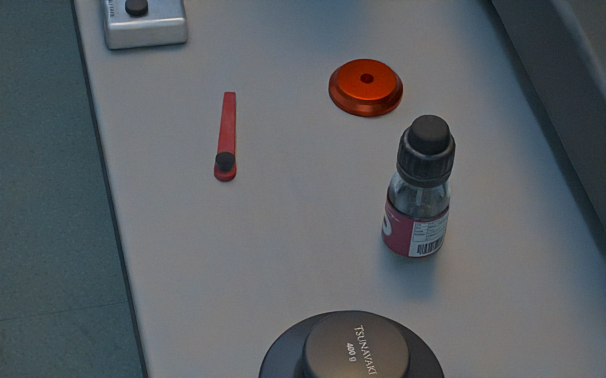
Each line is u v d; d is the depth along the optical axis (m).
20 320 1.527
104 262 1.588
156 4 0.736
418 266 0.651
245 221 0.663
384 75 0.722
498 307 0.638
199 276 0.640
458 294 0.642
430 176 0.611
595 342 0.628
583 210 0.680
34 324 1.525
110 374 1.488
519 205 0.680
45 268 1.577
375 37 0.754
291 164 0.689
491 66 0.744
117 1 0.736
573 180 0.693
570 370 0.617
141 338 0.618
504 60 0.748
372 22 0.762
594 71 0.619
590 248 0.664
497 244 0.663
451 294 0.641
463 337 0.626
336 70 0.727
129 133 0.697
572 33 0.636
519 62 0.748
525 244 0.664
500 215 0.675
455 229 0.667
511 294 0.643
